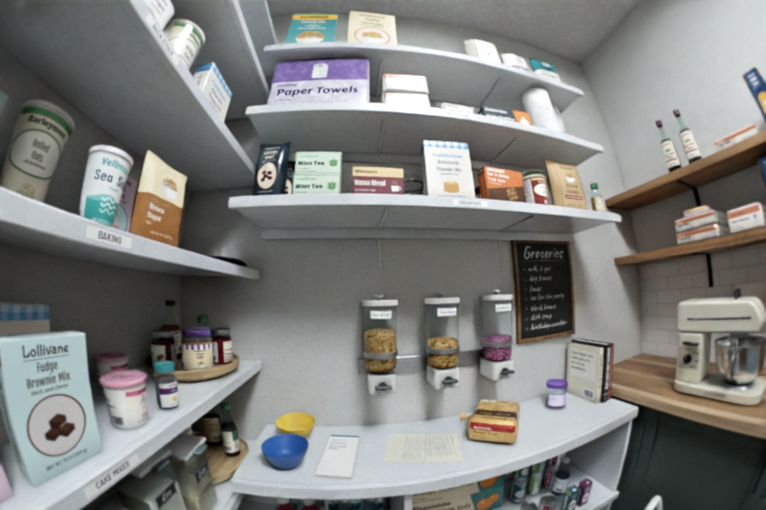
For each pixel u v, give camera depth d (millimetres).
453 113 751
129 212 450
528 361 969
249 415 817
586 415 698
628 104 1048
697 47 480
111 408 259
